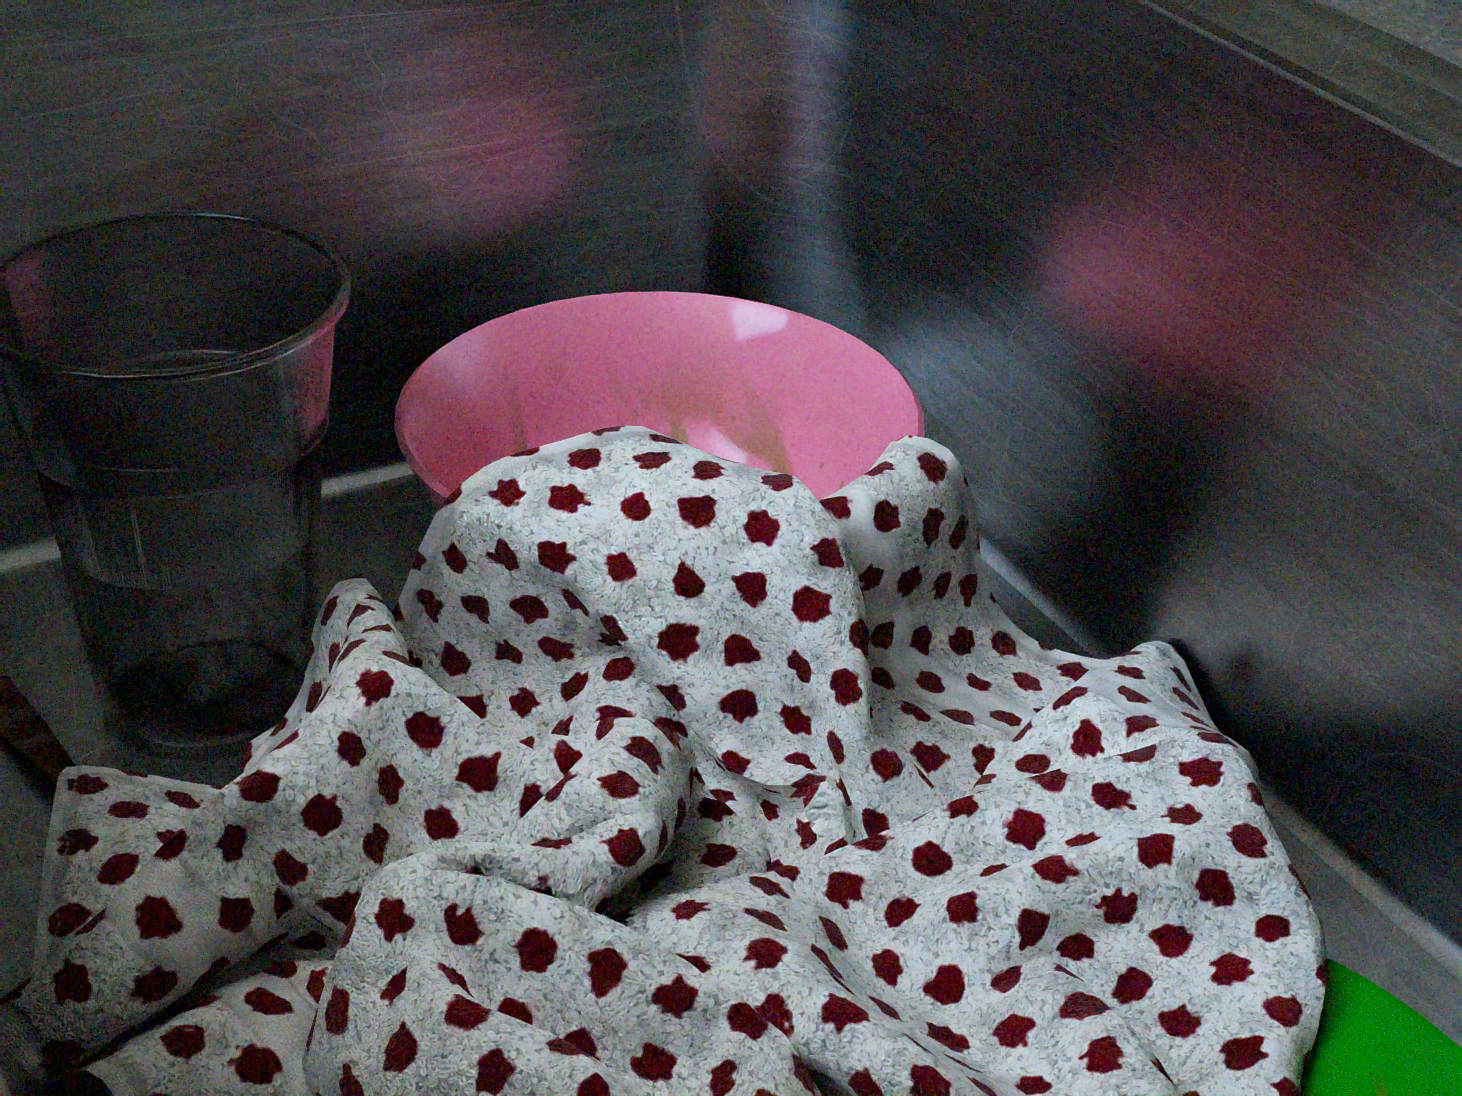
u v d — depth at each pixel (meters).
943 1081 0.474
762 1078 0.474
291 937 0.555
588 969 0.489
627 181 0.767
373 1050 0.481
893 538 0.625
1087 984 0.539
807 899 0.541
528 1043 0.464
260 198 0.707
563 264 0.769
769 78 0.764
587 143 0.754
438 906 0.486
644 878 0.572
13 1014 0.511
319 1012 0.498
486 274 0.757
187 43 0.675
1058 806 0.560
